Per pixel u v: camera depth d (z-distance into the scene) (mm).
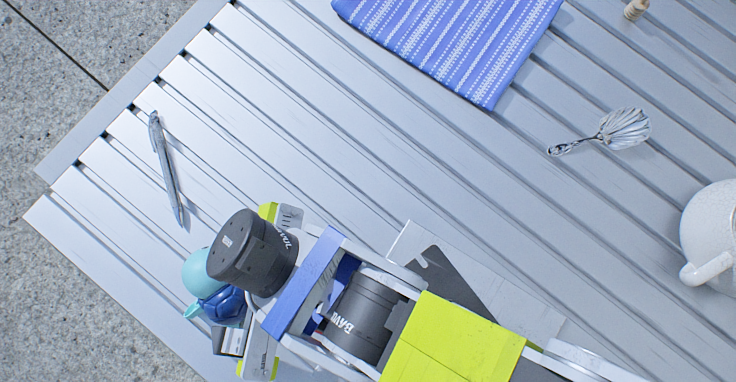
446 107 627
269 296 396
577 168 614
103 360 1367
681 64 639
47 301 1393
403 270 353
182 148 626
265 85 629
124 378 1359
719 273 520
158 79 642
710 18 653
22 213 1435
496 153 617
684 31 647
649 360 575
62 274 1406
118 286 584
